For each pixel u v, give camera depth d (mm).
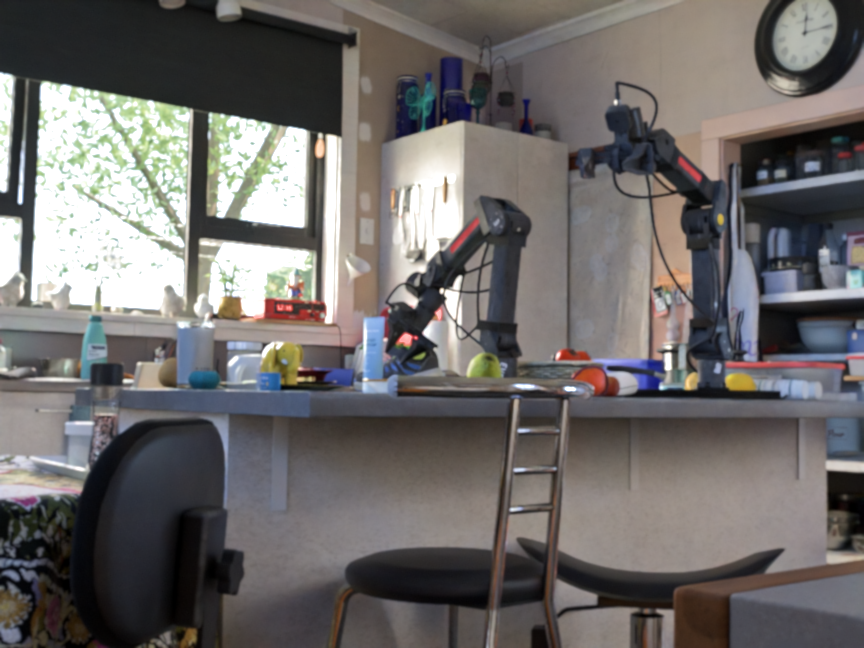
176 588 1331
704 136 4236
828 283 3982
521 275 4619
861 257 4044
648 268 4433
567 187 4812
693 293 2438
